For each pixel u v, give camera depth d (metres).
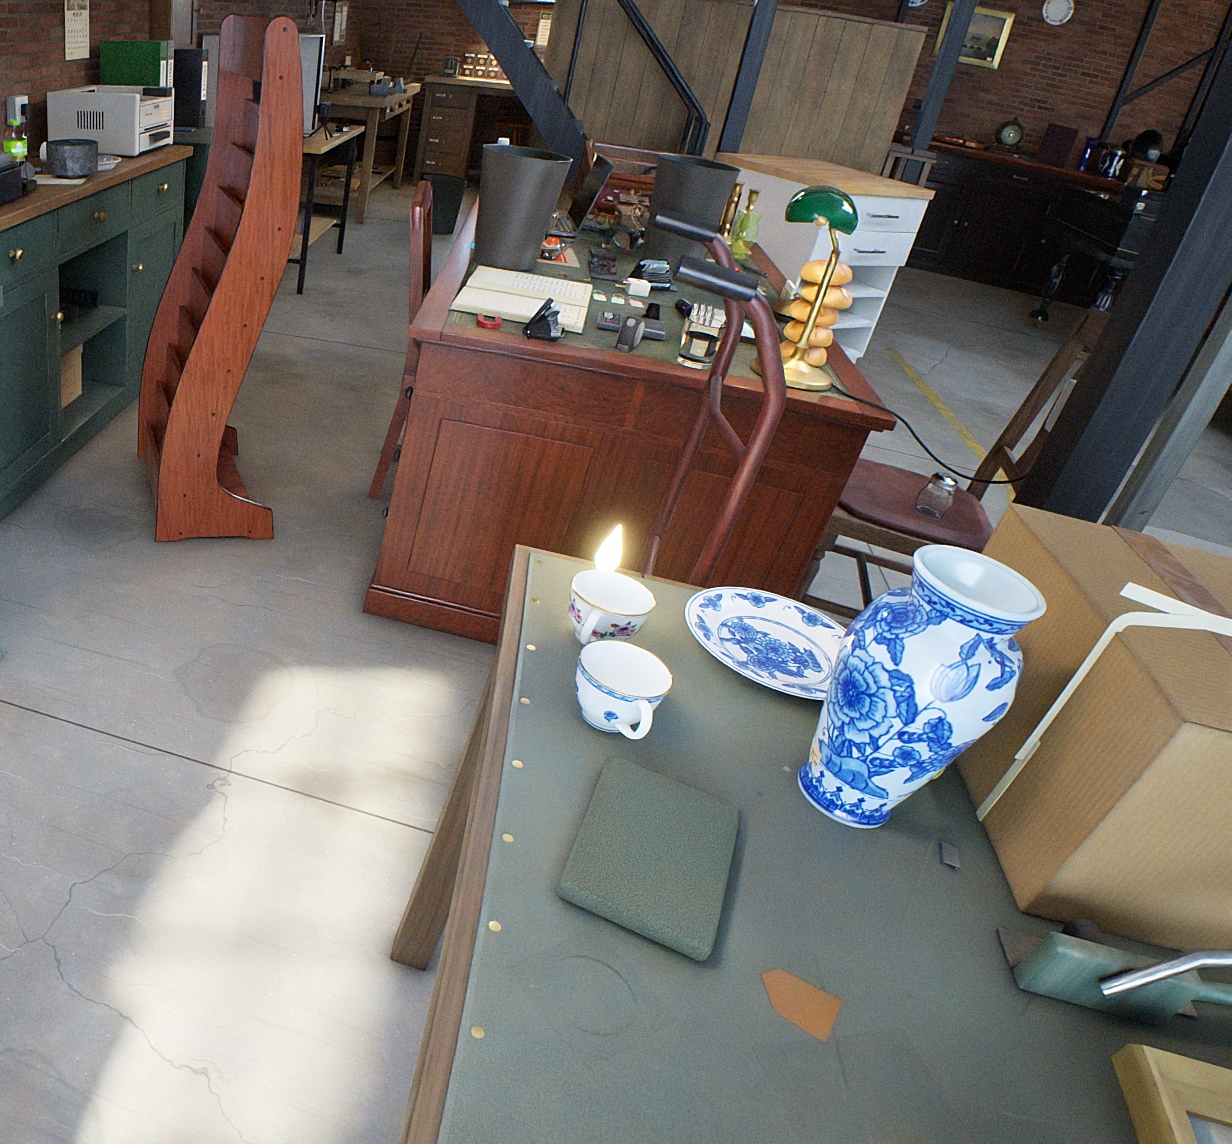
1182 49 4.700
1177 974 0.493
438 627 2.301
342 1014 1.467
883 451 3.239
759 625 0.952
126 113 2.945
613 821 0.715
